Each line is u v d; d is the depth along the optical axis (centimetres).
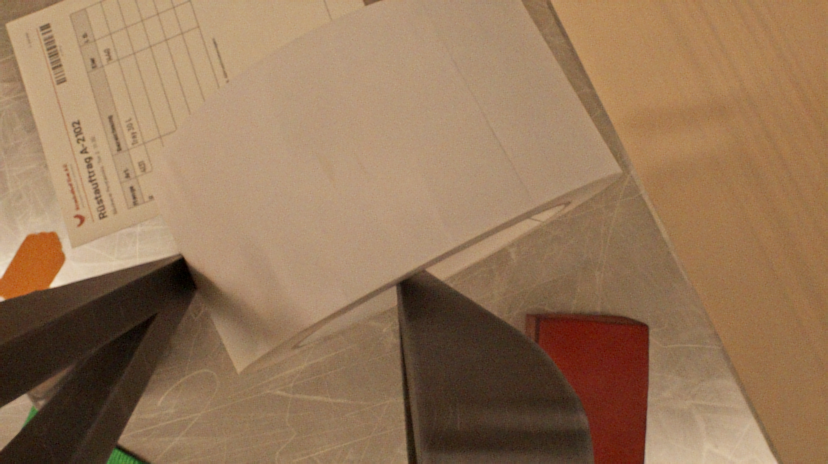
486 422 6.9
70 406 11.5
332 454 33.2
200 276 13.4
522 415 7.0
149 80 36.3
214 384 34.3
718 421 31.0
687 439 31.1
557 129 12.2
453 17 12.0
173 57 36.3
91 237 35.9
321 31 11.3
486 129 11.4
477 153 11.2
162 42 36.5
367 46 11.3
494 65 12.0
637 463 26.6
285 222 11.3
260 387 34.0
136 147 36.1
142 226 35.7
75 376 12.0
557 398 7.2
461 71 11.6
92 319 10.9
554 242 32.8
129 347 12.5
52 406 11.5
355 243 10.9
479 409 7.1
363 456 33.0
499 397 7.3
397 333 33.4
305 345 16.7
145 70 36.4
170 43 36.4
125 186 35.9
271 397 33.9
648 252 32.1
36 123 37.0
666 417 31.3
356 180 11.0
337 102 11.1
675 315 31.7
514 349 8.6
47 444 10.9
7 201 36.9
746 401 31.0
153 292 12.8
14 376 9.1
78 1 37.4
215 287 12.9
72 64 37.1
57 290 11.3
